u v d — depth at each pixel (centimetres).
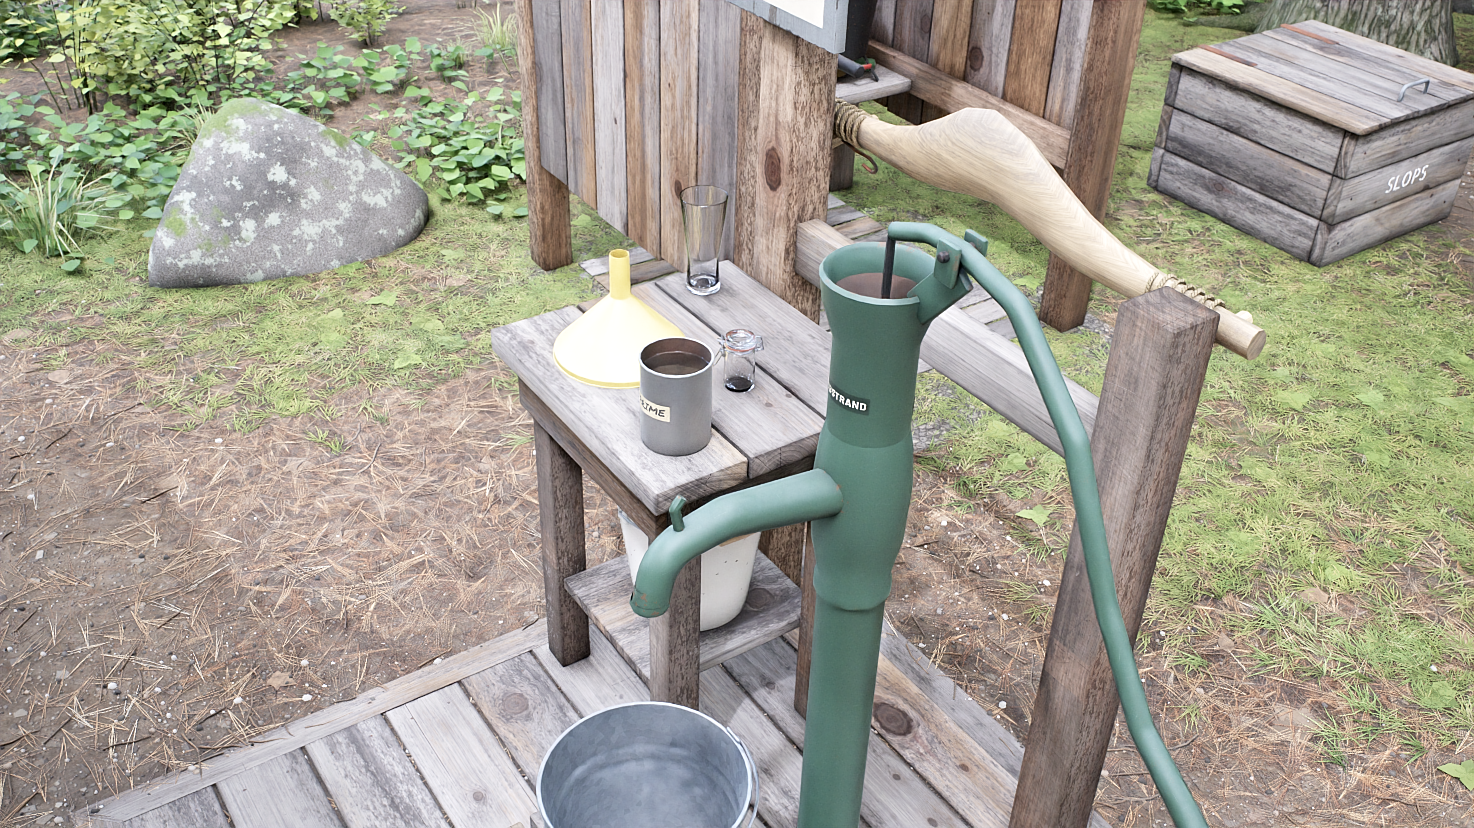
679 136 296.7
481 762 233.6
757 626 232.3
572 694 247.4
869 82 380.3
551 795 173.6
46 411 316.6
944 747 239.5
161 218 361.7
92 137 431.2
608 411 200.0
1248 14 570.9
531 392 217.9
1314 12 518.5
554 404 204.7
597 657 255.4
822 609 173.9
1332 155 380.1
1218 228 414.9
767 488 155.9
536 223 374.4
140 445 307.0
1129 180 442.0
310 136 374.6
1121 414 171.6
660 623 207.5
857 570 166.1
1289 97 386.7
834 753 185.8
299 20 592.3
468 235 396.3
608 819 186.9
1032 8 343.0
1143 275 176.0
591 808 183.9
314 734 237.8
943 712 246.4
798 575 270.4
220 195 364.6
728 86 274.6
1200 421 327.1
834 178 425.5
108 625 258.7
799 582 271.7
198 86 474.4
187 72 476.4
